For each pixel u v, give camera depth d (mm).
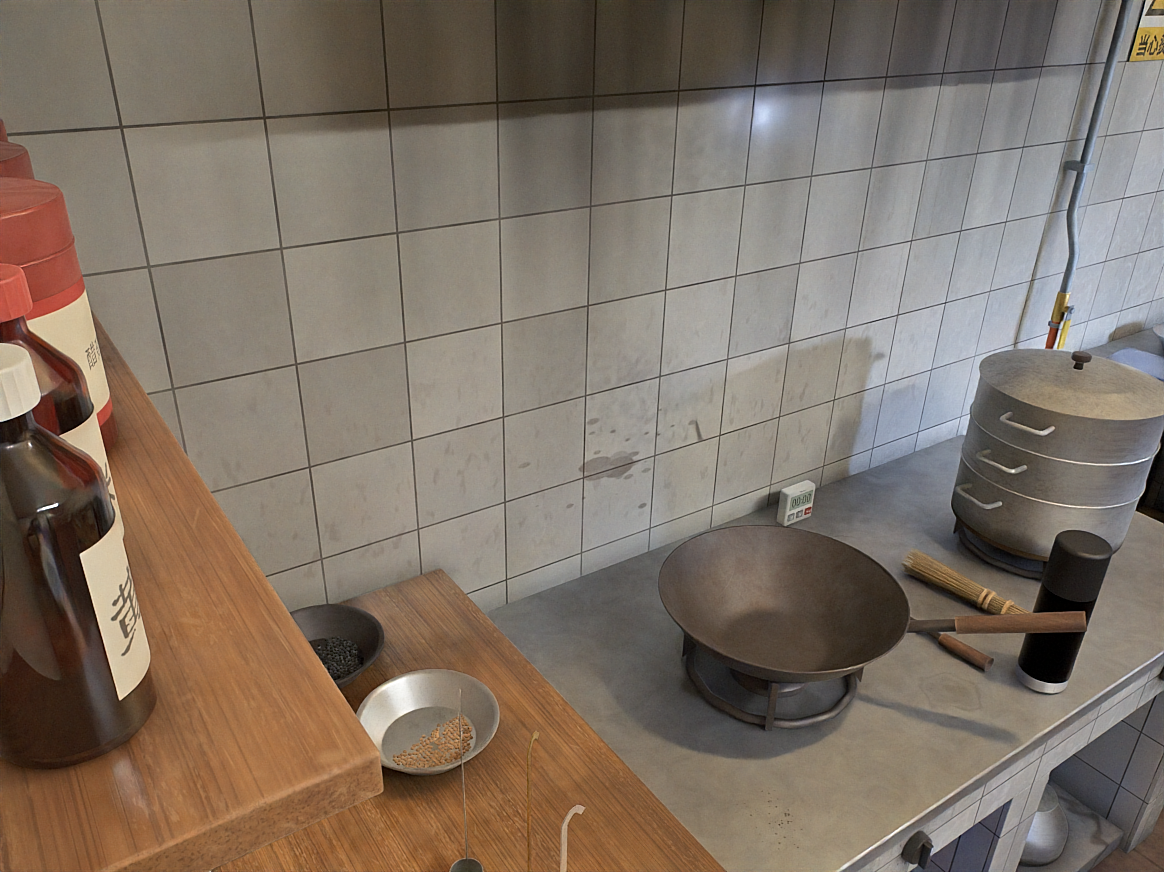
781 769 1273
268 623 421
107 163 993
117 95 973
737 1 1359
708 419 1684
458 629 1334
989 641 1524
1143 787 1934
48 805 329
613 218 1390
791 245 1625
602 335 1468
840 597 1468
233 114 1042
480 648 1299
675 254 1485
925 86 1654
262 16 1019
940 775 1269
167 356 1108
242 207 1088
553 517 1566
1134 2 1901
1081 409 1514
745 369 1686
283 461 1247
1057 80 1861
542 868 987
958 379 2097
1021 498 1610
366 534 1368
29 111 936
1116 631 1554
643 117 1348
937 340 1989
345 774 349
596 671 1441
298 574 1330
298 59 1057
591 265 1402
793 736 1328
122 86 972
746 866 1135
